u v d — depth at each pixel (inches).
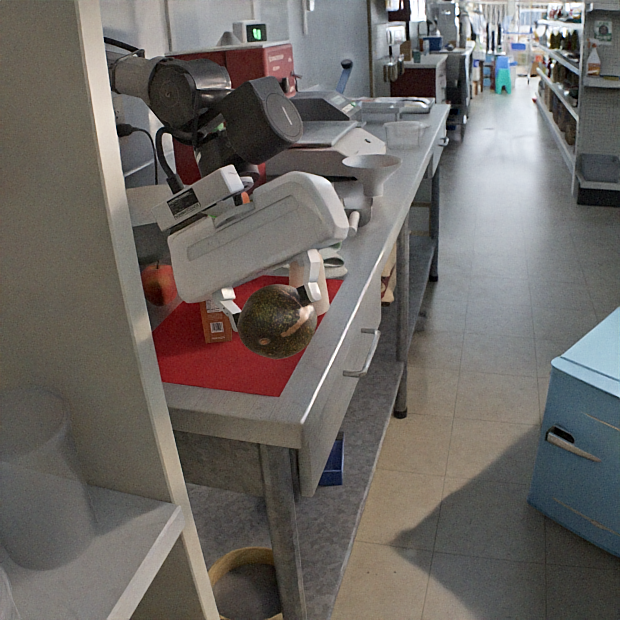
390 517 65.86
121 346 20.25
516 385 86.87
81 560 20.53
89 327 20.29
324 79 118.20
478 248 135.23
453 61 226.89
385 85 179.34
